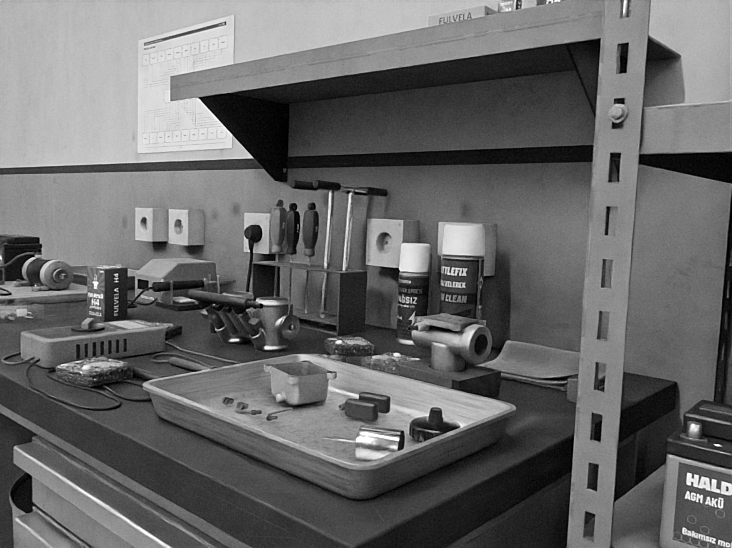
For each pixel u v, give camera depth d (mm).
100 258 2002
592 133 985
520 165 1065
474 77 1078
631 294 957
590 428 531
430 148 1180
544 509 777
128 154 1868
